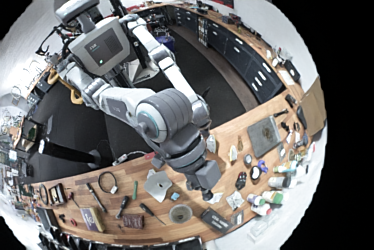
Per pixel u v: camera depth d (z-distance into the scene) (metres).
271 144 0.479
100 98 0.284
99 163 1.623
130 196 0.612
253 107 1.349
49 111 2.617
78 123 2.022
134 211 0.574
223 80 1.613
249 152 0.524
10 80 1.339
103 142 1.739
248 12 0.590
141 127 0.146
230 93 1.515
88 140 1.826
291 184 0.204
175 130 0.146
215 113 1.484
